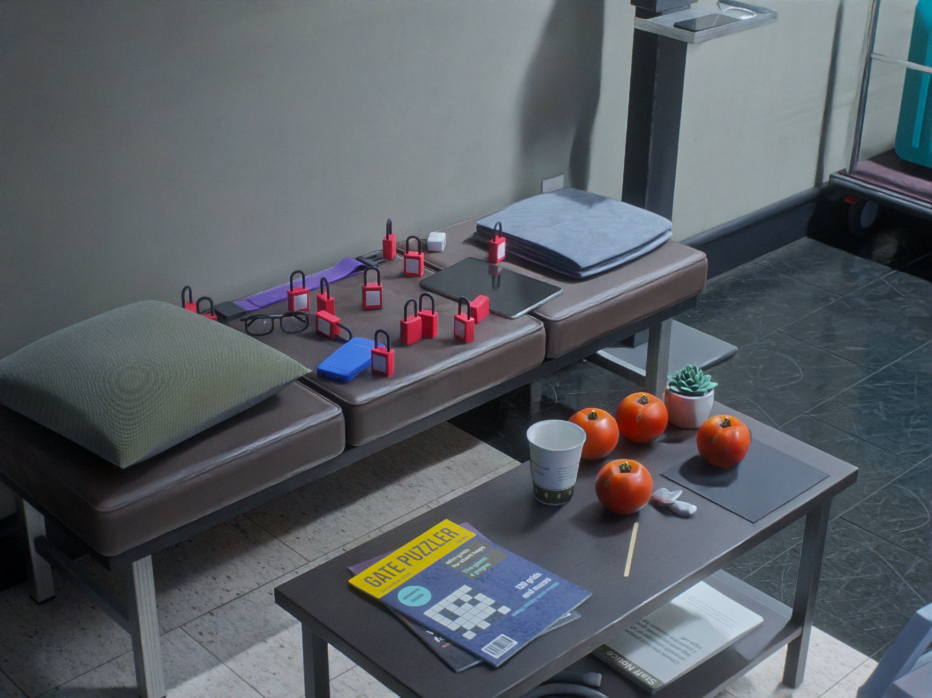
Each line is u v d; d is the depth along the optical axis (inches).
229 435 97.57
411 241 126.26
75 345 98.38
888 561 116.51
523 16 129.16
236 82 110.50
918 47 162.18
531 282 118.60
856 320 154.41
